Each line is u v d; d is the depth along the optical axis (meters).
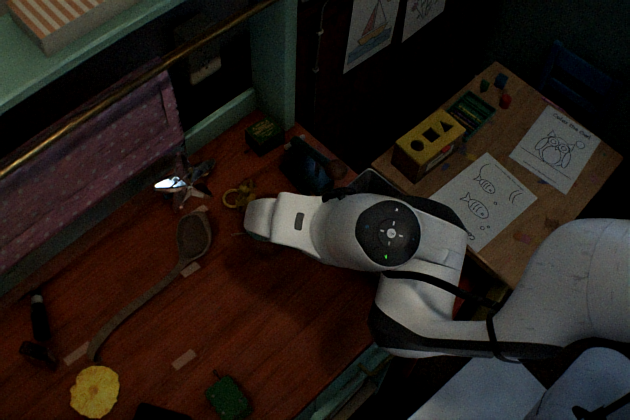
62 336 1.057
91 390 1.007
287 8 1.046
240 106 1.294
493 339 0.614
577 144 1.842
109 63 1.081
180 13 1.134
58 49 0.728
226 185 1.241
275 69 1.190
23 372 1.017
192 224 1.131
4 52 0.727
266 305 1.112
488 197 1.721
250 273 1.143
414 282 0.718
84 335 1.061
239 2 1.237
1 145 1.004
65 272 1.122
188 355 1.055
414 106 2.243
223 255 1.160
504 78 1.923
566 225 0.578
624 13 1.826
